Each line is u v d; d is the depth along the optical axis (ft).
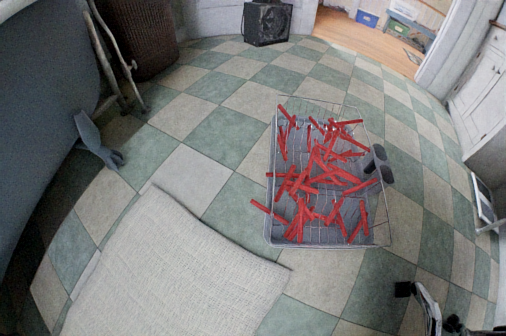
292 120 1.825
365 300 1.095
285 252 1.352
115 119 2.177
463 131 1.972
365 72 3.037
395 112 2.369
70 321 0.788
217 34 3.709
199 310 1.085
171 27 2.347
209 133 1.982
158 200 1.532
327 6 9.302
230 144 1.901
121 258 1.236
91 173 1.695
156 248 1.319
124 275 1.162
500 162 1.174
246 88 2.445
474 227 1.269
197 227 1.422
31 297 0.755
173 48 2.677
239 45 3.383
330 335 0.970
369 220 1.419
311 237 1.405
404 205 1.532
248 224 1.472
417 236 1.341
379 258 1.276
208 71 2.735
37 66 0.512
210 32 3.623
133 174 1.699
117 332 0.876
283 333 1.010
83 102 1.096
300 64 2.932
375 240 1.366
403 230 1.391
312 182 1.557
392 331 0.890
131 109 2.243
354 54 3.567
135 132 2.017
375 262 1.261
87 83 1.080
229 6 3.105
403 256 1.255
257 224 1.473
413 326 0.860
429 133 2.185
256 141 1.930
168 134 1.983
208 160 1.795
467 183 1.661
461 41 1.546
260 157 1.819
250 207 1.550
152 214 1.465
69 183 1.610
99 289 1.050
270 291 1.171
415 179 1.701
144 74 2.502
